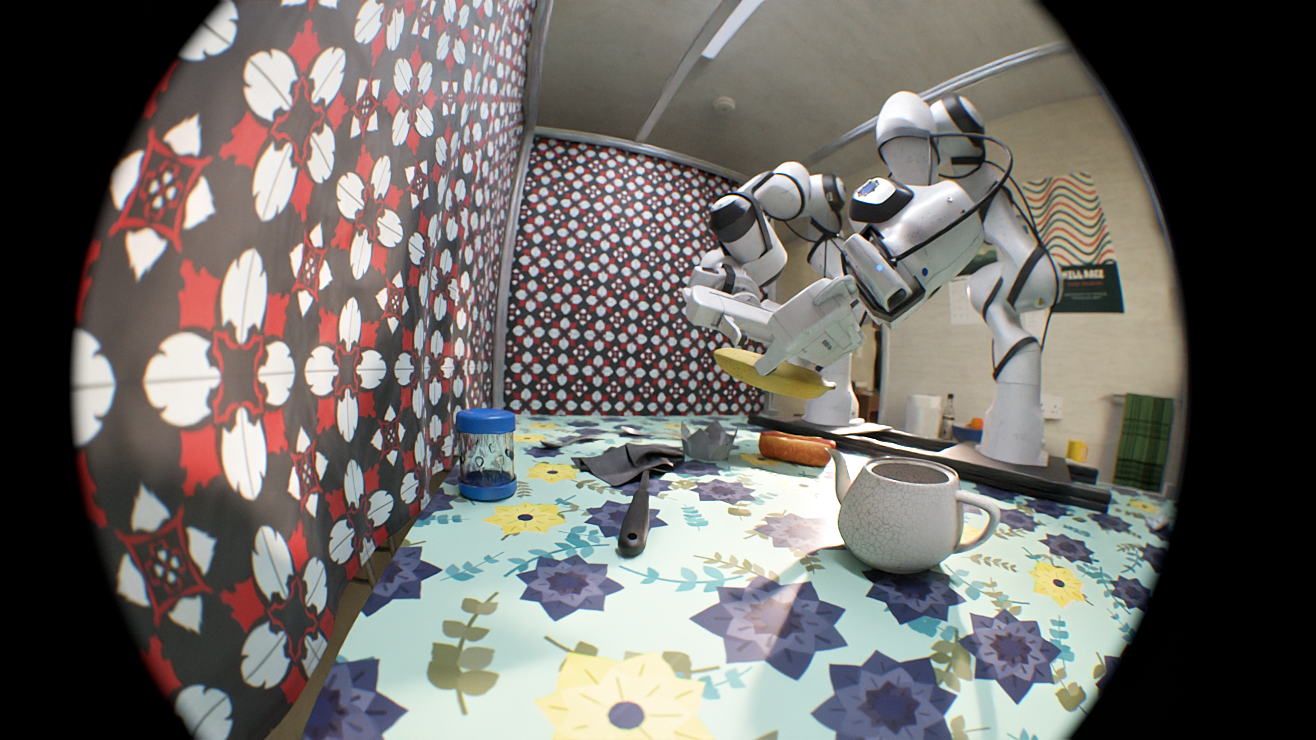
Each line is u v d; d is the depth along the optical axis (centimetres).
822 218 71.5
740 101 109.0
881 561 17.8
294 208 8.0
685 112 123.3
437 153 23.6
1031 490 21.2
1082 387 34.2
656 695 10.9
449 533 24.7
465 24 16.6
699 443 56.3
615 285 106.4
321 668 14.1
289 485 9.5
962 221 16.8
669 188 110.2
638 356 111.0
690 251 113.4
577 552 24.9
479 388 74.4
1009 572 11.1
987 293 35.0
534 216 96.0
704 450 56.1
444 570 19.2
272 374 8.6
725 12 39.0
